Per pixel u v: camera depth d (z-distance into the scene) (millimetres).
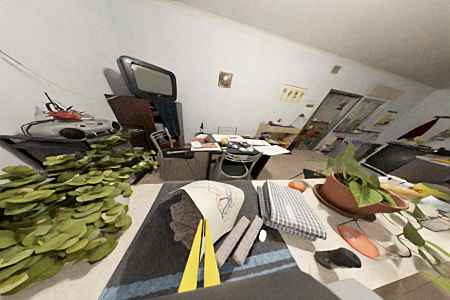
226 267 201
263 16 1151
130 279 174
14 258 122
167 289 169
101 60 1093
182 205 213
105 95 1142
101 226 185
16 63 616
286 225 247
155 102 1289
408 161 1870
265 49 1517
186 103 1838
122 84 1380
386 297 626
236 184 421
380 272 225
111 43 1188
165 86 1341
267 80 1788
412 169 1916
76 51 886
